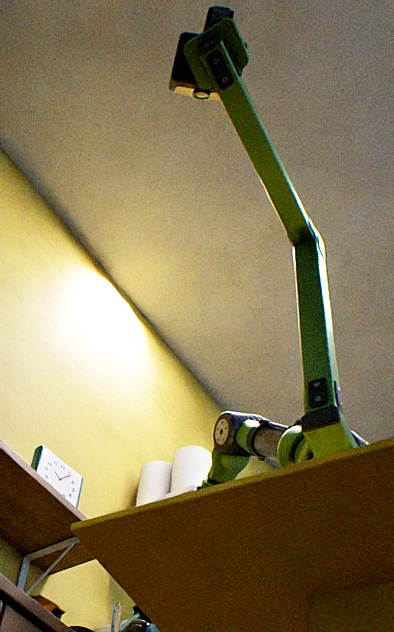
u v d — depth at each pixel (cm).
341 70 190.5
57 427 194.7
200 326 257.6
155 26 191.7
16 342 194.1
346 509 73.5
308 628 90.3
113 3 189.7
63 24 195.7
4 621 92.3
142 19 191.1
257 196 219.4
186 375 268.8
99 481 200.8
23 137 220.5
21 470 144.8
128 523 82.2
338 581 82.3
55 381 201.7
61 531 157.0
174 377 260.4
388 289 233.0
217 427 130.3
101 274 245.5
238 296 245.7
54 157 223.1
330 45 186.9
